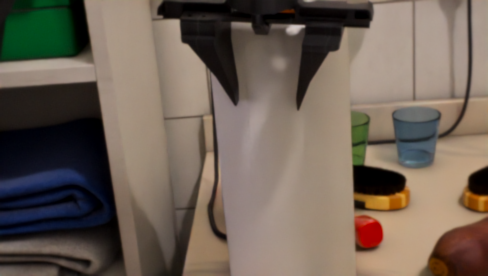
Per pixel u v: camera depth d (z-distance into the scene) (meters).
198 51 0.616
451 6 1.087
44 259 0.935
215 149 1.016
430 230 0.874
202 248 0.878
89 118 1.099
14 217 0.923
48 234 0.947
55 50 0.858
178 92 1.144
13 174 0.962
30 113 1.143
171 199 1.179
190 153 1.179
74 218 0.929
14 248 0.927
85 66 0.822
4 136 1.098
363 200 0.933
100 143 1.035
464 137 1.130
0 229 0.927
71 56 0.862
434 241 0.849
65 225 0.925
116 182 0.869
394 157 1.081
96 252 0.934
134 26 0.969
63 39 0.853
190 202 1.208
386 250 0.839
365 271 0.802
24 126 1.151
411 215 0.912
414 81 1.129
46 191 0.927
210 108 1.153
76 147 0.994
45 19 0.846
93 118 1.100
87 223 0.926
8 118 1.147
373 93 1.136
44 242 0.929
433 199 0.947
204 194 1.017
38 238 0.939
